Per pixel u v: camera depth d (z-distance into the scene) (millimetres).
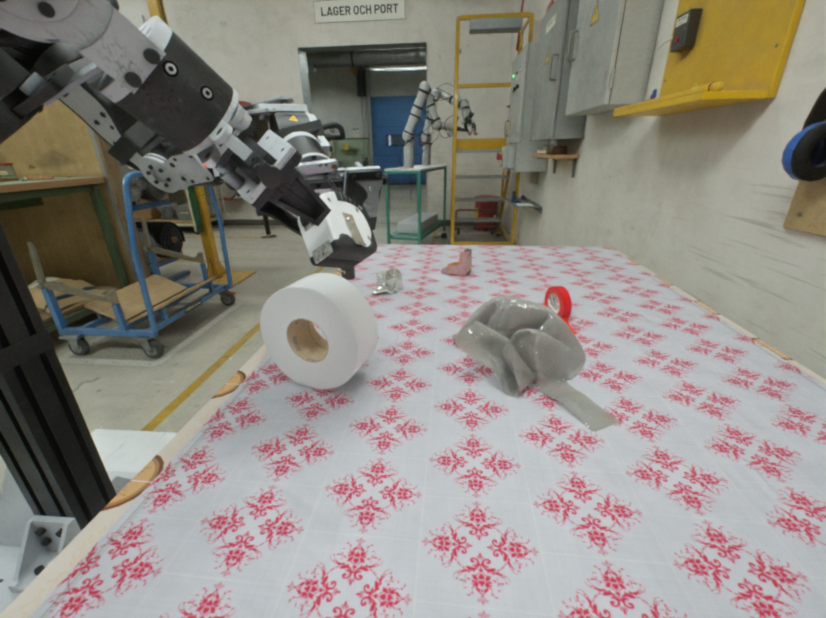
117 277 2490
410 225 3750
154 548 293
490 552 286
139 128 531
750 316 857
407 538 298
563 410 440
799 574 269
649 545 290
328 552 288
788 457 369
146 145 541
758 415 427
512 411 439
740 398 456
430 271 947
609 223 1616
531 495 333
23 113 205
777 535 296
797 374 502
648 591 260
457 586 265
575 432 406
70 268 2593
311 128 475
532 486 342
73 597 261
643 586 263
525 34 3551
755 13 841
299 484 347
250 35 4635
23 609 256
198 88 226
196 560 284
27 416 446
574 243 2055
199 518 317
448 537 298
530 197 3182
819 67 709
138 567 280
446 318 683
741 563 276
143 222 2467
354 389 484
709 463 364
